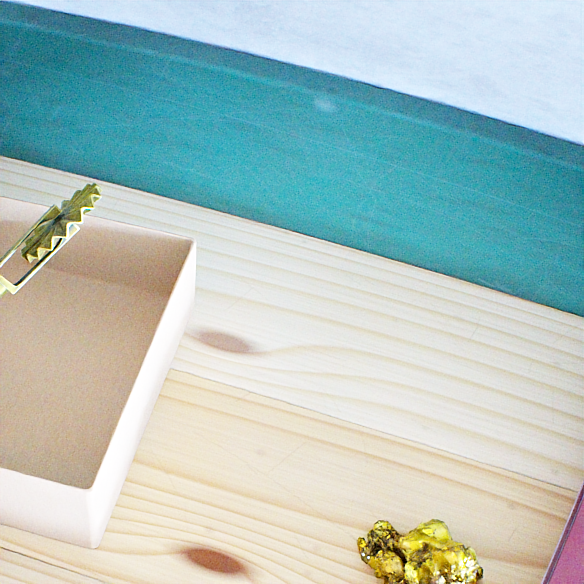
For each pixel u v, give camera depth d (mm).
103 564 580
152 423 617
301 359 637
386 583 569
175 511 594
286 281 661
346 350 641
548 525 595
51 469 601
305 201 655
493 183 603
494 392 631
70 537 578
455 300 658
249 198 666
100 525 575
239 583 577
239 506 596
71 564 579
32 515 572
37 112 663
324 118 606
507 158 588
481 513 597
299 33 591
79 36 613
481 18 550
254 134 629
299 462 608
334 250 672
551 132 588
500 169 595
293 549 586
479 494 602
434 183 616
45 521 573
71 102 650
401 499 600
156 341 587
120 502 595
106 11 616
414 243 653
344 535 590
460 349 643
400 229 648
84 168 686
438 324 650
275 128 621
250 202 668
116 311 647
